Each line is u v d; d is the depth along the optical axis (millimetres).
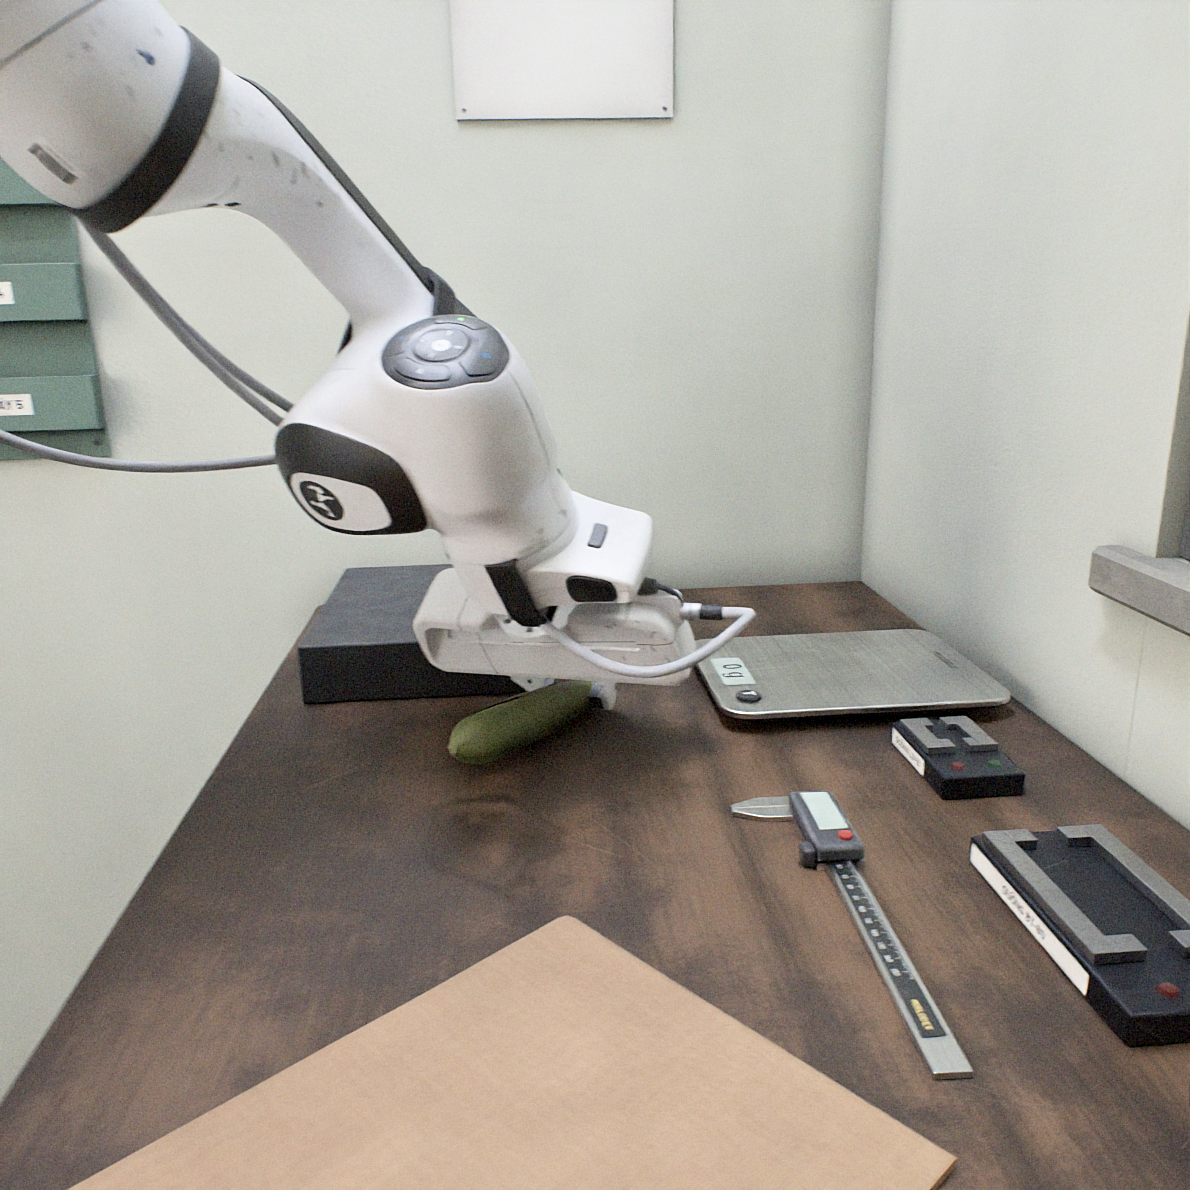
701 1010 432
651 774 661
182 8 912
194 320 987
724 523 1089
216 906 525
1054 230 695
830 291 1030
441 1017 432
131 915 519
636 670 607
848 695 739
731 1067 400
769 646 849
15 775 1102
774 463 1075
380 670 790
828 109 981
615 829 593
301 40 927
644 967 461
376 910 518
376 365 547
